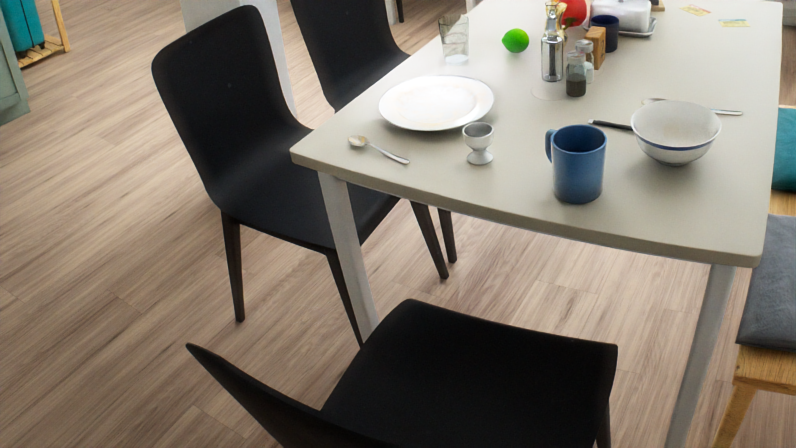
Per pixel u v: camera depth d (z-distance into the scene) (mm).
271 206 1400
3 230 1820
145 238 1844
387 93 1235
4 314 1487
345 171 1025
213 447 1149
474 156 1032
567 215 893
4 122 2527
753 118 1108
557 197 930
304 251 1855
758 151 1005
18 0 3087
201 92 1448
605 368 925
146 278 1659
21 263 1673
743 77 1264
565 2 1514
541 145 1077
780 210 1278
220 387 1305
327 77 1894
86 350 1377
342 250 1161
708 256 795
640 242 832
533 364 953
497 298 1667
